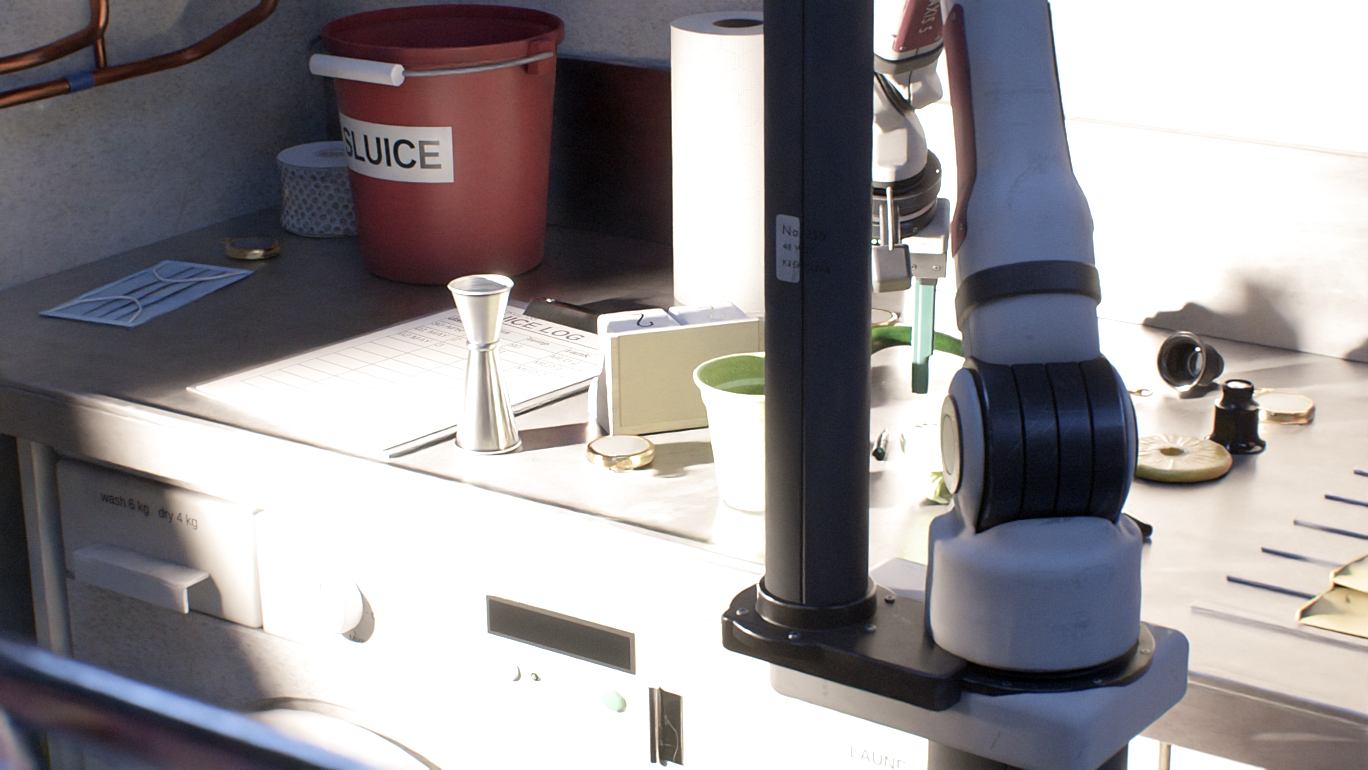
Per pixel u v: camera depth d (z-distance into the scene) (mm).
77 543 1991
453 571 1761
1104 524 1181
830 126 1157
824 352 1191
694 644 1612
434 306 2088
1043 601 1173
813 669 1224
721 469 1638
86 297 2122
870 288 1200
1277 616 1467
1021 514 1177
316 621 1825
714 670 1608
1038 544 1173
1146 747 1438
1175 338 1853
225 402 1858
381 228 2140
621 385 1761
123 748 228
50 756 2072
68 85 2152
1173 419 1795
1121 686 1191
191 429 1796
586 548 1609
